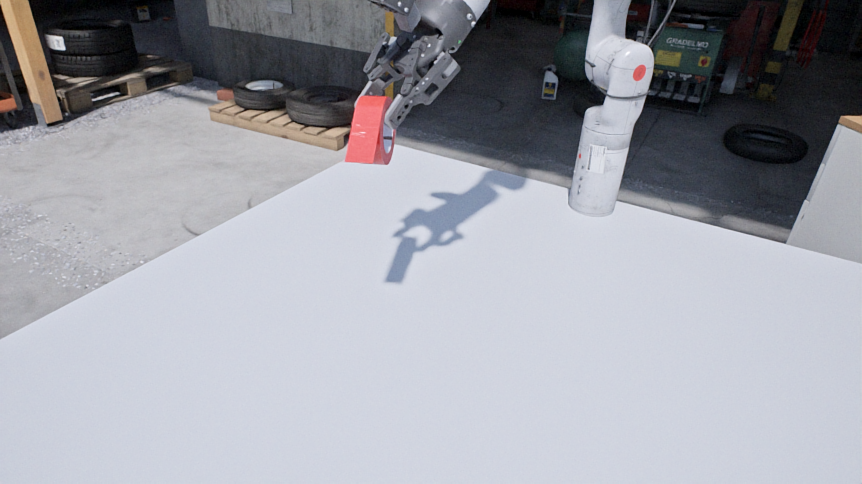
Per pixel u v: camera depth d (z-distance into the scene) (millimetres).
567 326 808
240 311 807
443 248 981
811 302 885
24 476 566
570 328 805
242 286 860
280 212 1070
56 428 618
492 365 732
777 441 643
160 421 632
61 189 2722
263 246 962
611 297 875
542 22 7334
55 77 3863
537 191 1198
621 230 1064
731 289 907
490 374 718
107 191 2723
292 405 660
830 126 4093
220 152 3201
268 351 738
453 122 3821
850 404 698
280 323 788
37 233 2363
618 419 662
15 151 3095
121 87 3973
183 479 570
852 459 626
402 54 679
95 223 2454
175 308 807
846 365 760
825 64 5955
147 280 863
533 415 662
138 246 2307
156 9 7175
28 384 671
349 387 689
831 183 1661
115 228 2424
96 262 2195
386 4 603
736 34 4751
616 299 871
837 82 5278
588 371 730
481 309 835
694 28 3983
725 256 997
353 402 668
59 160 3015
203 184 2833
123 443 605
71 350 724
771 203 2915
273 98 3545
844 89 5058
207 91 4205
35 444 599
